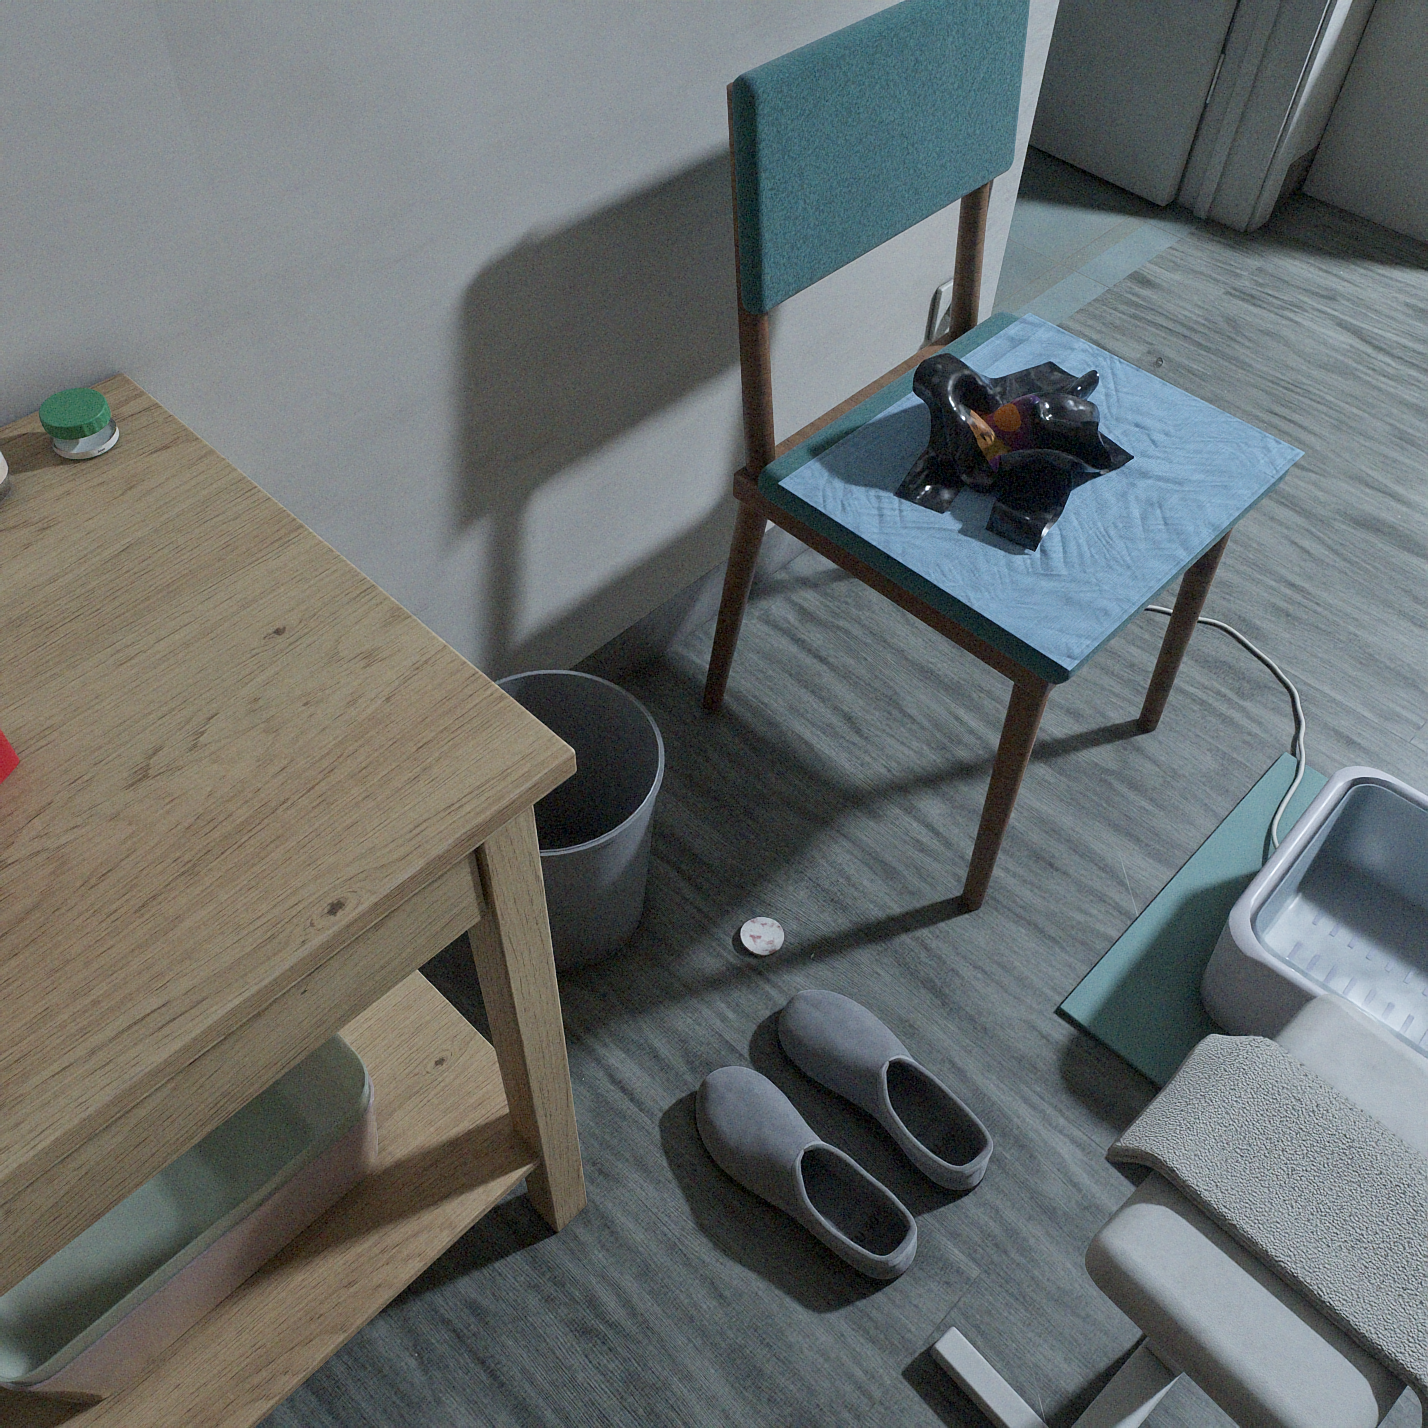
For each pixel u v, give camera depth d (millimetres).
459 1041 1222
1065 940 1537
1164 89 2469
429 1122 1172
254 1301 1072
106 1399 1023
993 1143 1378
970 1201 1339
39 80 819
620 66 1160
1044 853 1615
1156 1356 1220
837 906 1558
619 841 1307
